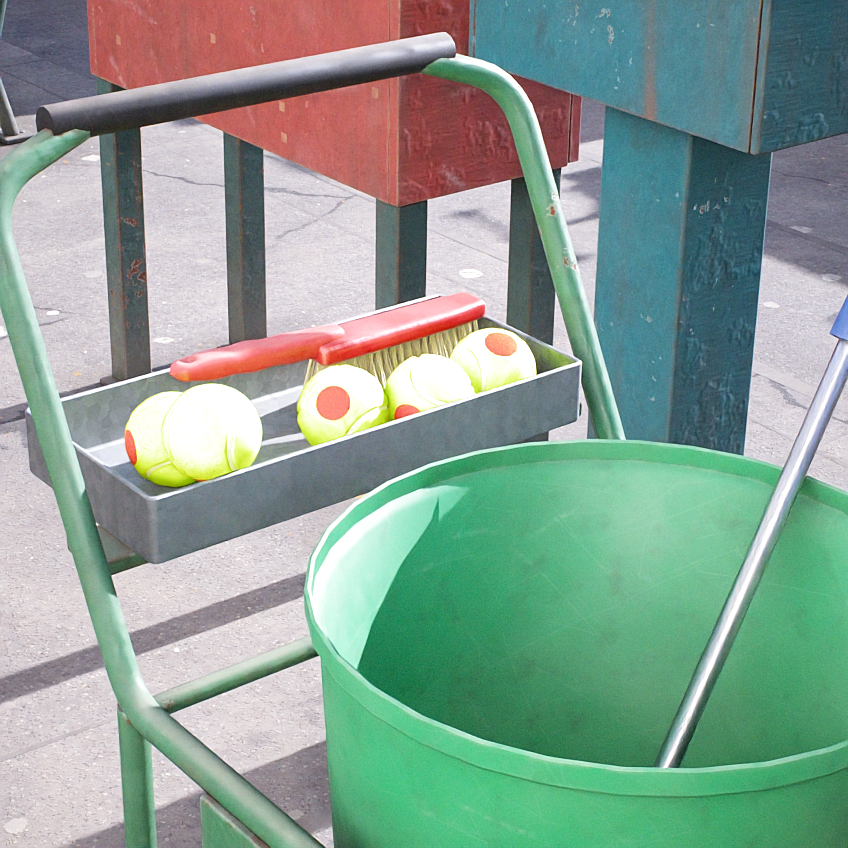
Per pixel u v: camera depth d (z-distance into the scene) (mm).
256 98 1387
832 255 3857
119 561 1310
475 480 1368
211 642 2537
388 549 1326
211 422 1300
